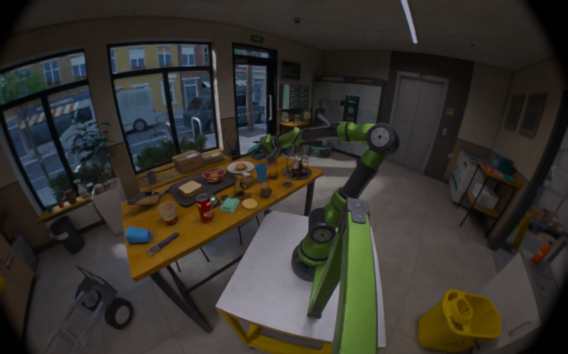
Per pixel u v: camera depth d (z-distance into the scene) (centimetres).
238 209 81.6
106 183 163.8
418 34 168.2
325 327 41.0
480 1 53.8
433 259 140.9
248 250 68.4
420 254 150.0
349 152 401.2
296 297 50.5
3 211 66.6
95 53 112.6
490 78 164.3
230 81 256.1
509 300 46.6
